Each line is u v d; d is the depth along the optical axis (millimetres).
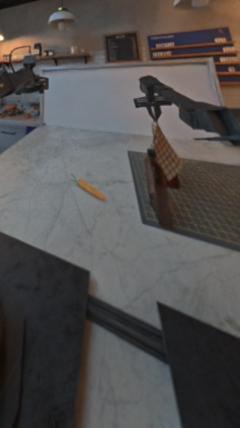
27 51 2450
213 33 1577
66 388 203
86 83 1290
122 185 596
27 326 254
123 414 196
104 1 2124
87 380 219
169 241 394
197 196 530
